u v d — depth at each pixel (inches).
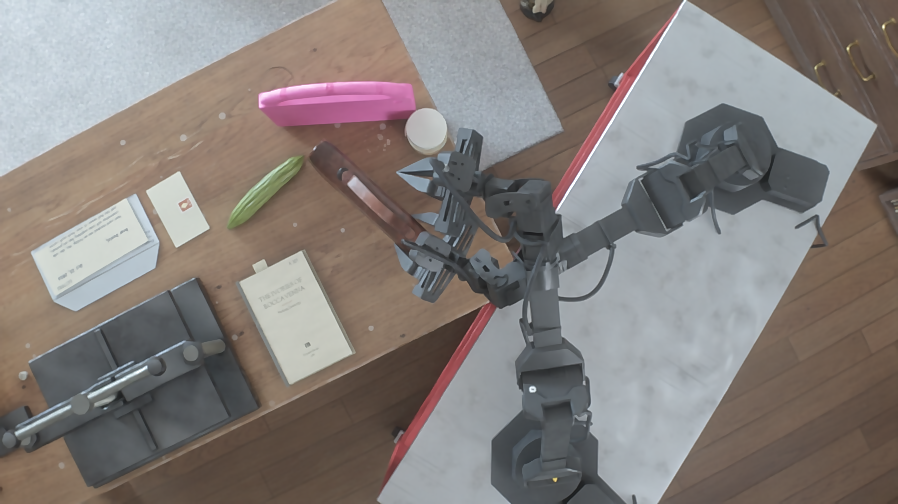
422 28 99.38
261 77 67.53
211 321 65.23
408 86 60.25
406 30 99.35
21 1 99.05
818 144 69.23
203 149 67.28
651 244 68.79
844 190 99.44
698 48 69.41
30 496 66.13
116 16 99.09
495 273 53.36
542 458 58.86
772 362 98.62
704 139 67.70
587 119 99.41
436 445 68.04
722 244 68.84
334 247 67.10
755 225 68.93
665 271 68.72
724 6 100.09
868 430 98.44
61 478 66.21
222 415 61.43
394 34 67.75
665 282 68.69
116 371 61.15
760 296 68.73
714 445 98.21
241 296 66.89
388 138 67.45
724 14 100.04
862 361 98.73
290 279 65.92
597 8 99.91
